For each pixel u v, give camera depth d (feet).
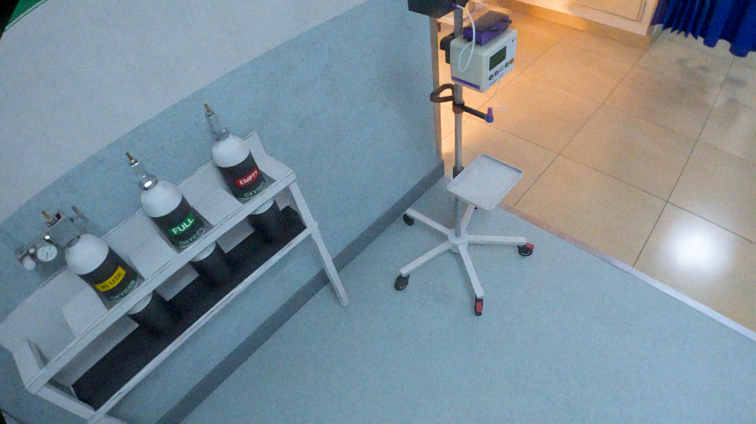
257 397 4.682
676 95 8.205
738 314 5.007
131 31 2.425
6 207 2.214
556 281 5.507
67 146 2.415
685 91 8.296
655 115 7.776
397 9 4.299
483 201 4.224
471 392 4.624
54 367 2.500
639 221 6.097
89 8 2.146
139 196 3.007
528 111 8.010
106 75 2.427
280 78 3.568
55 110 2.256
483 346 4.972
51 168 2.384
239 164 3.206
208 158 3.364
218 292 3.651
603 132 7.491
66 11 2.039
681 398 4.403
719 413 4.249
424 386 4.696
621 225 6.066
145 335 3.388
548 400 4.516
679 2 8.447
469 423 4.407
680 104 7.994
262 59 3.333
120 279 2.786
